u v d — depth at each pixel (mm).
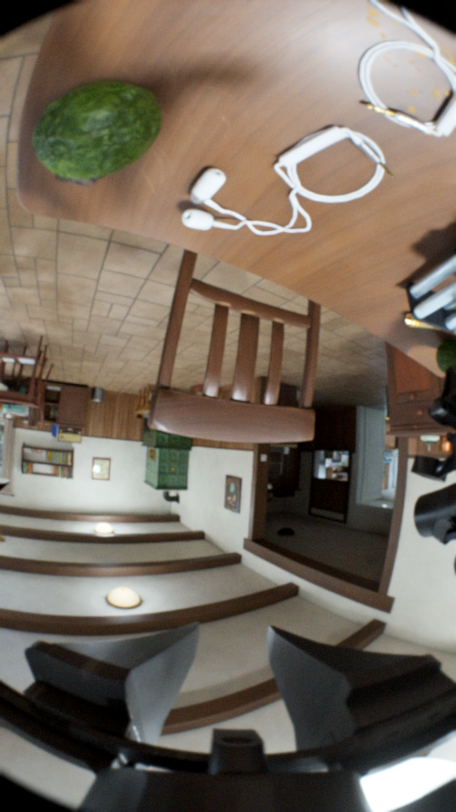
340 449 5728
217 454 4414
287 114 89
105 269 1391
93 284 1541
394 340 390
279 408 661
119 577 2650
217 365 591
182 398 550
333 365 2982
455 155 74
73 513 4411
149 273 1461
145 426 5608
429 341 368
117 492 5364
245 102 83
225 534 3921
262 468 3549
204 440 4848
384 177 121
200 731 696
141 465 5693
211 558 3315
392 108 62
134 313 1986
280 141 111
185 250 527
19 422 4456
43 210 155
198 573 3068
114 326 2230
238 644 1675
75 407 4741
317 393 4569
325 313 1819
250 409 633
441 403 263
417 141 79
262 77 63
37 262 1218
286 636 82
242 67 57
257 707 912
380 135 87
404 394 1556
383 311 309
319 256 227
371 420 5611
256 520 3435
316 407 6089
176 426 548
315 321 676
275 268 255
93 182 128
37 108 56
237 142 115
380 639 1503
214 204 166
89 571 2497
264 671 1320
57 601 1816
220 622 2009
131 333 2393
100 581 2453
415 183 115
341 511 5389
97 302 1787
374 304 296
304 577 2508
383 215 158
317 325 678
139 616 1789
